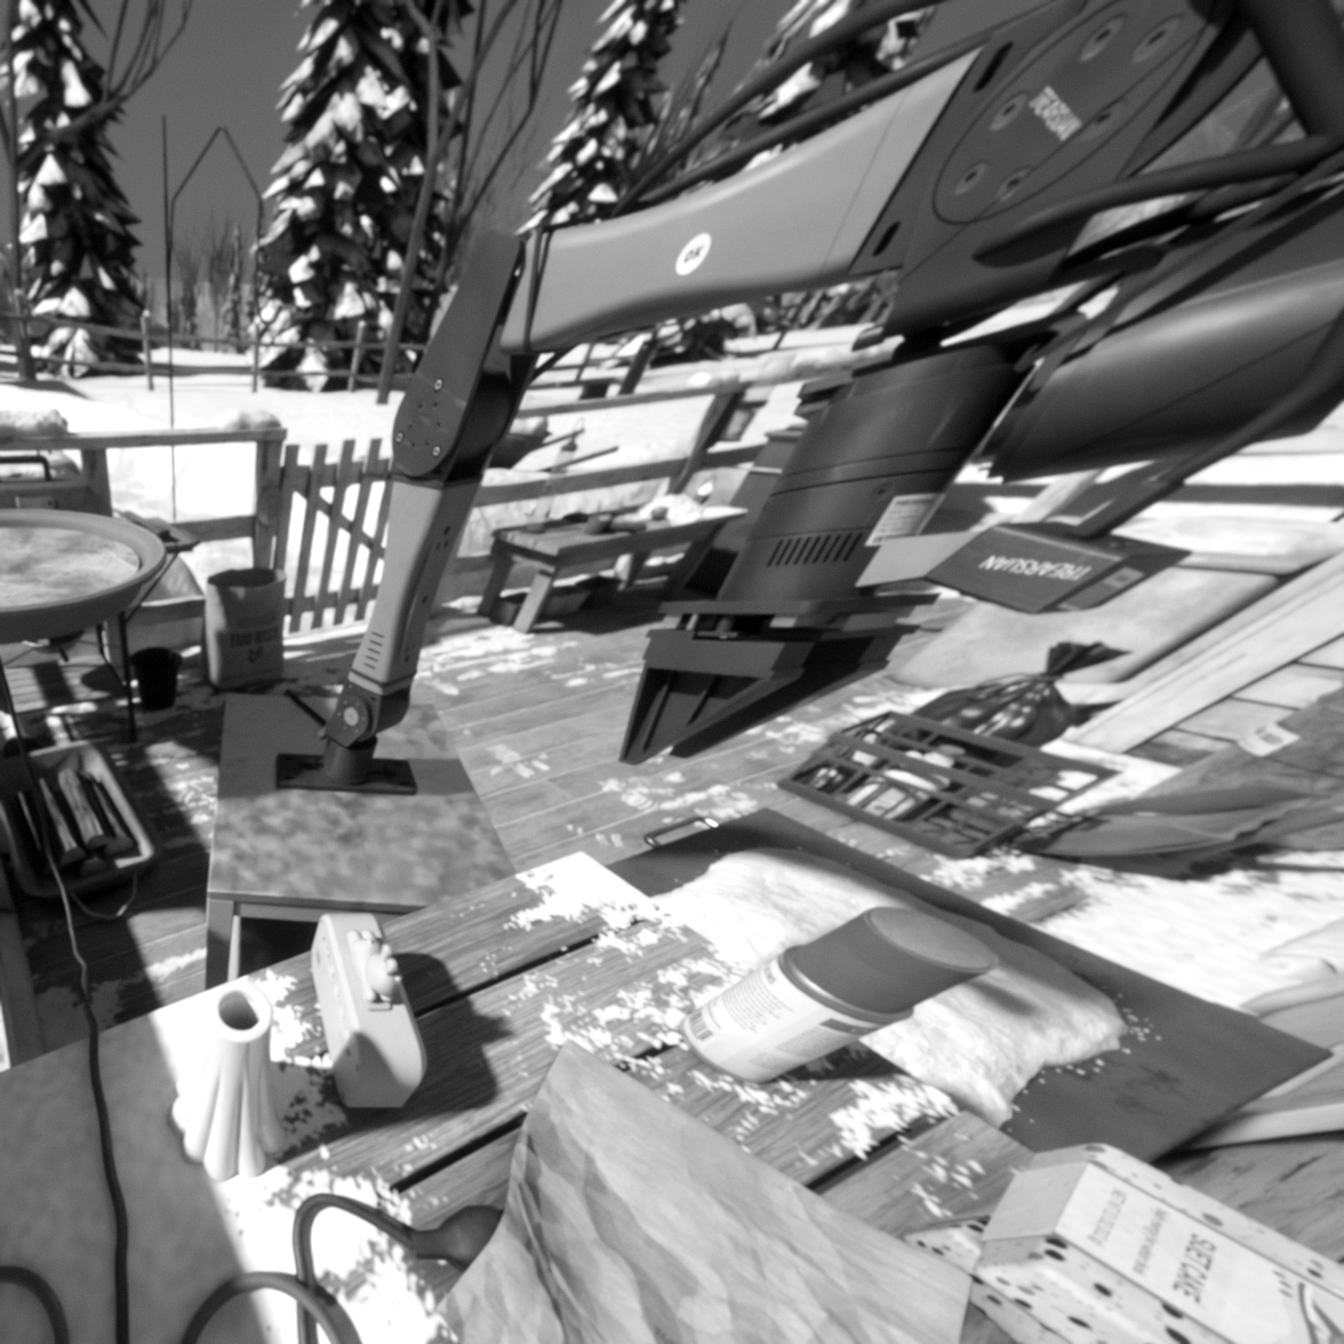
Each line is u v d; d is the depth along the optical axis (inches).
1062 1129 22.89
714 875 31.68
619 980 18.11
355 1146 14.19
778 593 12.64
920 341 11.94
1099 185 9.47
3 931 53.78
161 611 96.92
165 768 79.00
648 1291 12.34
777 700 14.40
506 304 14.95
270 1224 12.93
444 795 27.50
